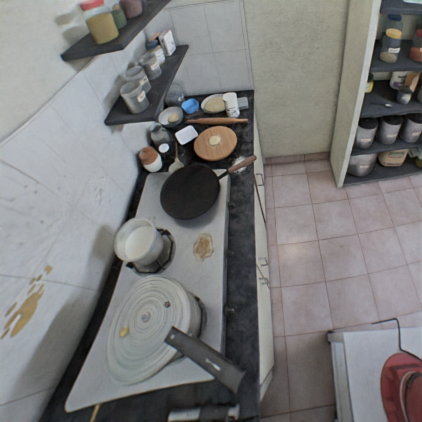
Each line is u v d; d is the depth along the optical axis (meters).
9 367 0.497
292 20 1.359
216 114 1.471
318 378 1.069
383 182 2.024
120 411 0.546
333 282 1.452
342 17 1.370
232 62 1.492
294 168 2.175
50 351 0.568
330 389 1.039
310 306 1.343
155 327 0.469
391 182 2.018
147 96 0.999
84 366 0.550
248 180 1.122
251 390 0.560
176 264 0.752
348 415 0.863
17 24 0.550
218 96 1.598
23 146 0.538
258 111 1.790
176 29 1.300
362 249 1.610
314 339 1.199
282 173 2.139
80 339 0.641
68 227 0.642
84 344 0.635
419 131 1.655
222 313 0.648
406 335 0.760
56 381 0.582
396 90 1.607
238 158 1.220
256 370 0.589
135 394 0.562
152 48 1.132
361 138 1.647
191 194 0.918
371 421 0.624
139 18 0.862
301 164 2.206
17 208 0.514
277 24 1.366
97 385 0.527
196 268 0.746
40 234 0.558
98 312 0.689
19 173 0.524
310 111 1.841
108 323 0.609
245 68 1.531
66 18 0.699
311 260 1.575
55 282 0.584
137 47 1.198
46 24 0.626
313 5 1.309
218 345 0.577
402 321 1.235
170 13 1.232
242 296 0.749
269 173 2.142
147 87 1.016
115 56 0.990
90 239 0.721
